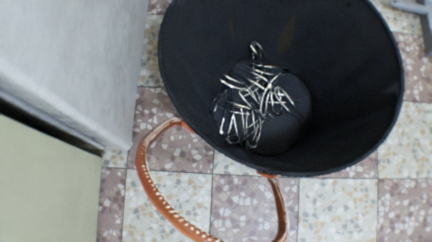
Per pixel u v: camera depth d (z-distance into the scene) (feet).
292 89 2.792
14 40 0.952
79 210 1.880
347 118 2.188
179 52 2.044
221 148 1.644
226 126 2.725
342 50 2.194
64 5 1.279
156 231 2.559
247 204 2.606
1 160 1.114
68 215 1.723
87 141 2.215
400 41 2.918
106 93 1.905
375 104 1.907
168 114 2.765
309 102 2.766
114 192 2.626
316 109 2.658
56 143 1.581
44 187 1.457
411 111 2.768
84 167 1.959
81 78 1.529
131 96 2.467
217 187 2.636
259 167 1.615
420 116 2.757
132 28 2.364
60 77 1.309
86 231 1.985
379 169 2.657
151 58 2.874
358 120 2.040
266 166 1.698
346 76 2.260
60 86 1.315
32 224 1.333
